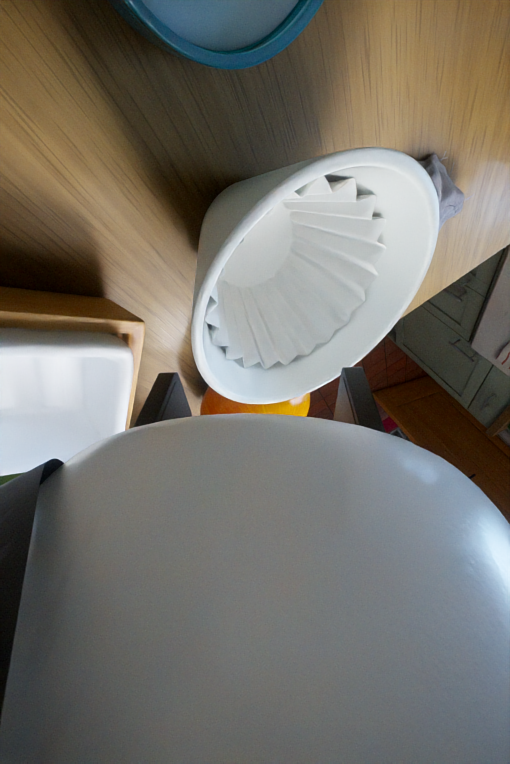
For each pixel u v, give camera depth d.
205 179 0.131
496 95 0.158
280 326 0.163
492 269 0.926
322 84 0.123
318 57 0.116
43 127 0.099
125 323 0.127
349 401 0.057
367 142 0.148
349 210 0.116
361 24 0.114
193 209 0.138
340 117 0.135
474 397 1.541
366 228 0.122
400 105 0.142
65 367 0.146
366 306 0.148
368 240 0.123
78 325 0.118
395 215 0.111
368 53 0.121
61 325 0.115
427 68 0.134
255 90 0.115
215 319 0.121
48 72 0.091
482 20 0.129
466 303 1.144
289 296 0.169
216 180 0.133
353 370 0.061
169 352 0.197
